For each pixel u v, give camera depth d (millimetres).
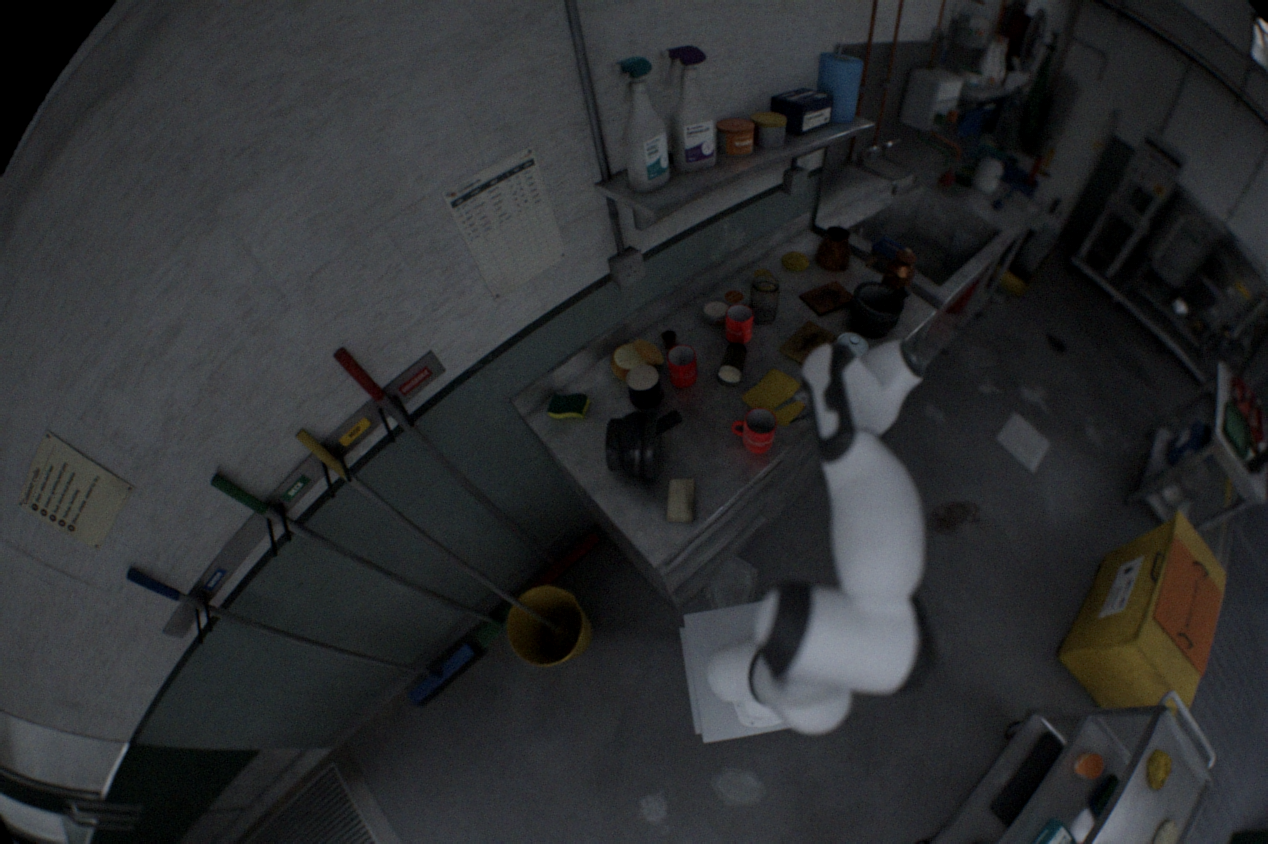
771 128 829
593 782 1591
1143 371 2243
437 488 1187
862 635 428
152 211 266
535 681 1773
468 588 1668
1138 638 1076
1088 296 2563
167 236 314
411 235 663
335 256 581
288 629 1030
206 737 914
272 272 507
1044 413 2138
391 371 836
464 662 1733
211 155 295
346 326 688
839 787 1516
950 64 1185
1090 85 1507
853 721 1621
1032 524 1883
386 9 320
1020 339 2374
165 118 187
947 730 1557
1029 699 1554
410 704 1742
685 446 1149
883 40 939
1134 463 1960
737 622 1129
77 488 335
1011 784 1279
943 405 2193
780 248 1466
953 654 1685
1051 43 1465
